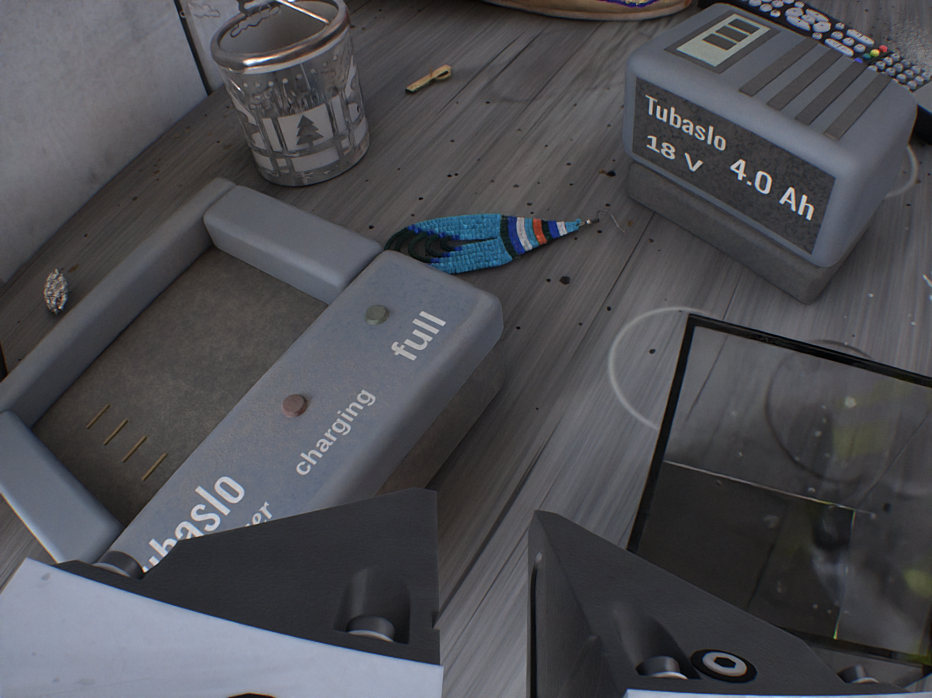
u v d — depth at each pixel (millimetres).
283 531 91
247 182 358
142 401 241
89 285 328
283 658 59
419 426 211
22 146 322
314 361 216
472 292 226
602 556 107
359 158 353
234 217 264
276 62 288
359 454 196
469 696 198
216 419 233
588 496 233
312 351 219
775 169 234
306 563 83
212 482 195
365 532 98
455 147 353
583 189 323
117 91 363
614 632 79
